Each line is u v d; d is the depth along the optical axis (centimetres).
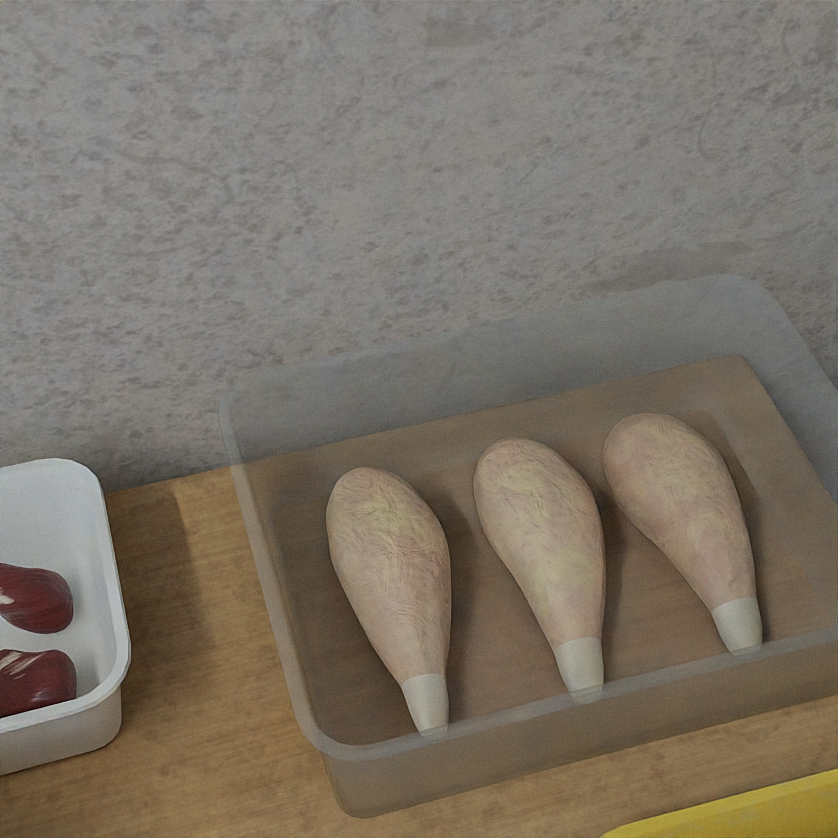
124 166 52.6
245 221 56.1
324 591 59.4
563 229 61.4
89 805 53.3
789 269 67.6
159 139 52.2
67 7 47.5
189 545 60.9
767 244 65.9
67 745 53.1
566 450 64.3
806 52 58.0
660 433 59.1
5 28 47.4
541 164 58.3
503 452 58.7
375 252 59.3
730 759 54.4
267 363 62.3
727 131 59.9
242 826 52.7
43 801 53.5
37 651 57.4
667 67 56.5
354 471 58.6
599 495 62.6
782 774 54.0
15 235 53.5
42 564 60.0
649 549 60.7
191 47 49.8
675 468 58.1
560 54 54.5
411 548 55.8
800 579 59.7
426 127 55.2
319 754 54.6
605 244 62.8
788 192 63.7
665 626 58.2
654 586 59.5
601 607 56.5
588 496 58.1
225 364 61.6
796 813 49.5
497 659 57.2
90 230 54.3
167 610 58.8
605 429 65.0
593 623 55.9
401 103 54.0
